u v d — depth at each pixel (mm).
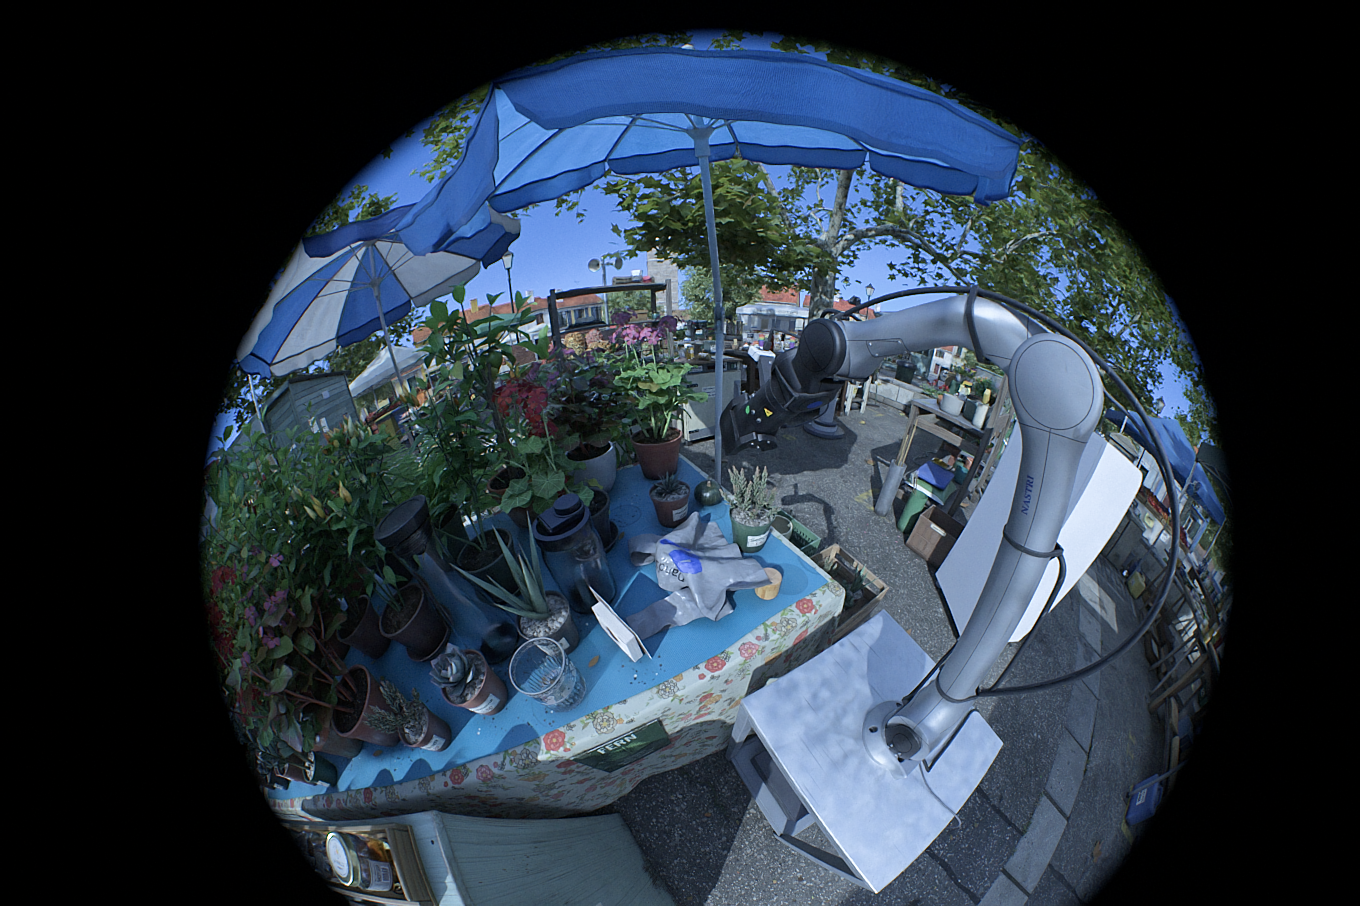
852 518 1922
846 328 222
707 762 870
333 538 206
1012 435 819
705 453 2618
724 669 419
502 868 160
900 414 4209
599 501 563
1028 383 93
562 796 405
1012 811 482
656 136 404
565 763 335
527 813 404
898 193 2398
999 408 1037
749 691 531
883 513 1927
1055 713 728
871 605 998
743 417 437
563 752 313
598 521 529
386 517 220
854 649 439
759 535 558
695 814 726
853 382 269
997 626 164
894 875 172
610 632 419
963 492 1435
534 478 425
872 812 249
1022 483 127
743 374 5771
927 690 252
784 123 87
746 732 500
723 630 465
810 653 642
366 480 225
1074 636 1023
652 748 480
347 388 2507
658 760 579
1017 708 833
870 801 261
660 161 603
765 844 641
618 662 417
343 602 410
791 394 311
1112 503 431
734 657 431
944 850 482
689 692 397
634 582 537
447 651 294
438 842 109
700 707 462
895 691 377
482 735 297
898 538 1773
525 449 380
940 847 498
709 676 408
